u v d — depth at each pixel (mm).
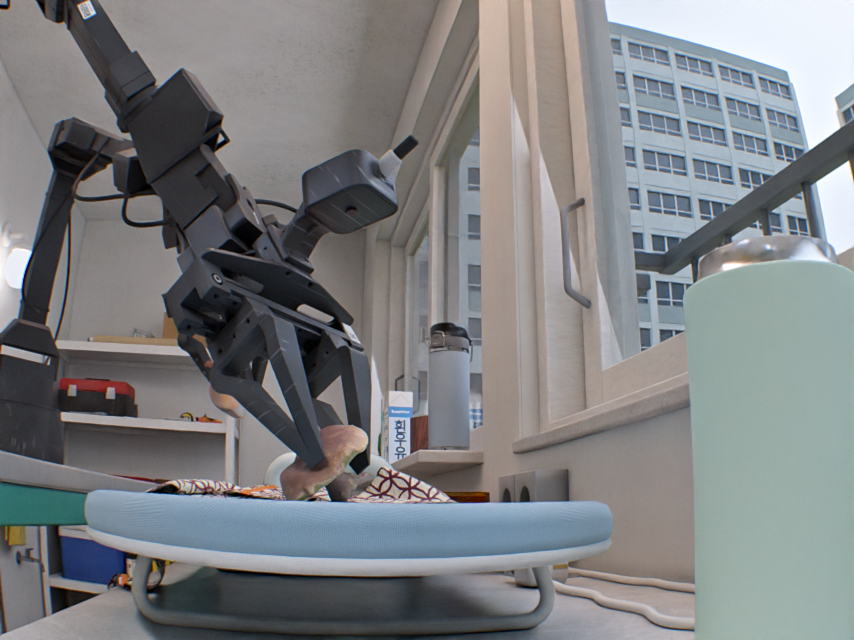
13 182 2182
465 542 233
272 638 339
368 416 417
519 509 253
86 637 265
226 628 343
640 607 425
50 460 710
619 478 695
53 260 765
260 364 625
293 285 420
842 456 221
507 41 1174
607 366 963
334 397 3466
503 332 1117
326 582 643
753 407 233
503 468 1082
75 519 412
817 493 218
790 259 241
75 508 415
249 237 428
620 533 683
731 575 228
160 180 440
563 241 1017
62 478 390
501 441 1100
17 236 2186
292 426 362
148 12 1796
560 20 1160
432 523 229
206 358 643
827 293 234
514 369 1052
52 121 2292
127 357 3097
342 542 218
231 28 1964
